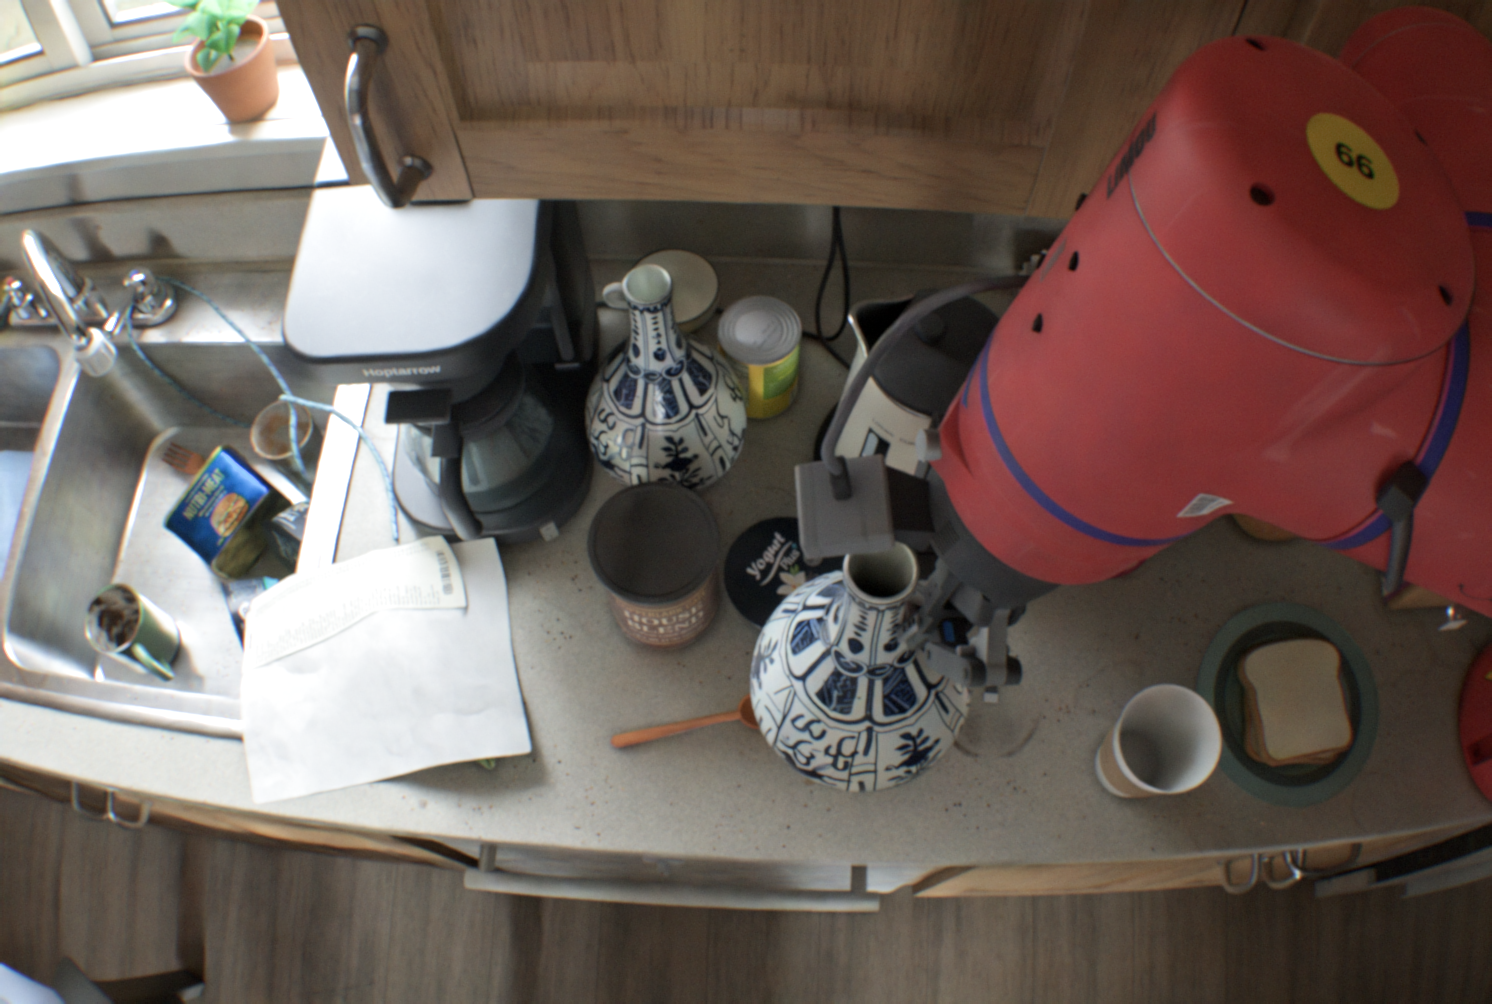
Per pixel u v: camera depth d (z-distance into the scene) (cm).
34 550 100.9
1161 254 24.3
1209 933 164.9
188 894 167.4
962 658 45.9
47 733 90.2
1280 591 97.0
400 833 89.0
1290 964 161.1
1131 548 34.2
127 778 88.7
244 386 117.3
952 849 87.2
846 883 144.3
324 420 123.3
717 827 88.2
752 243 111.4
